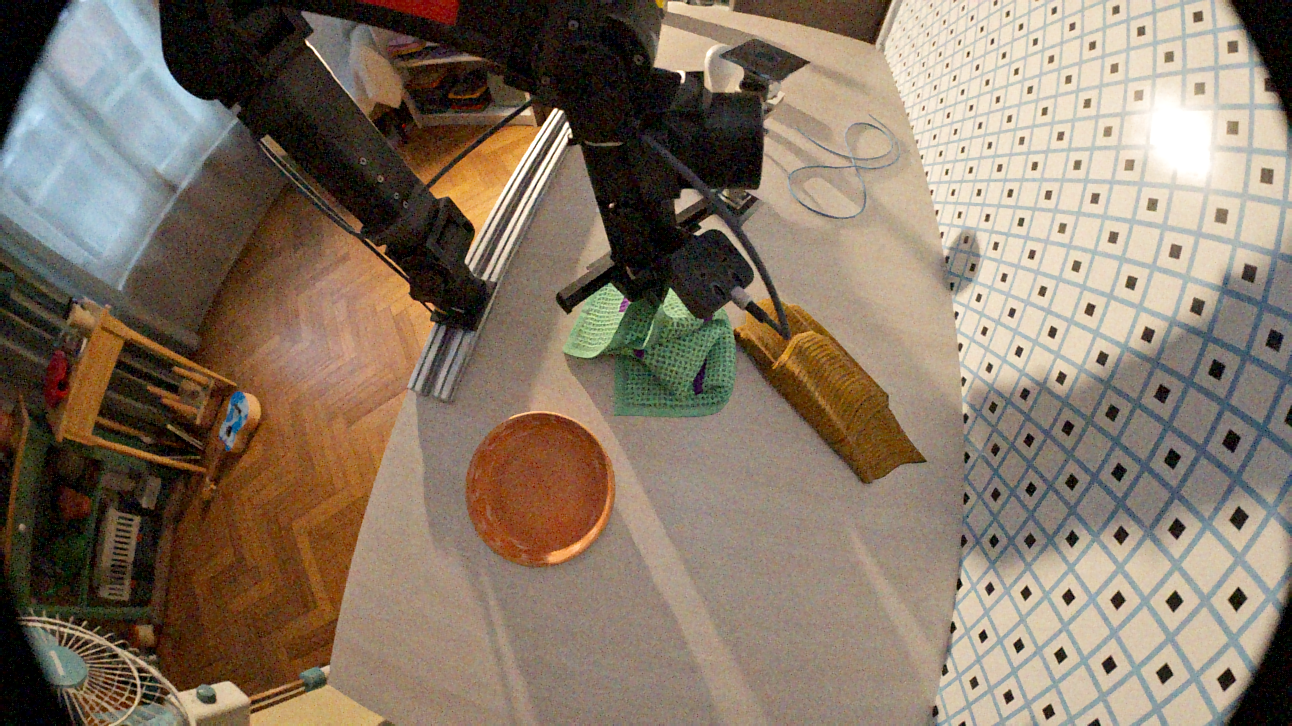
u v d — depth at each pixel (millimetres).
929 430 417
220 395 1162
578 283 301
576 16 134
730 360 422
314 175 224
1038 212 317
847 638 333
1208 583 79
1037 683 186
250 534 994
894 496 389
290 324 1326
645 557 372
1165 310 158
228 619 854
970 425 405
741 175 213
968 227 459
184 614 820
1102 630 151
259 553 971
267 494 1057
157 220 984
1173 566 112
